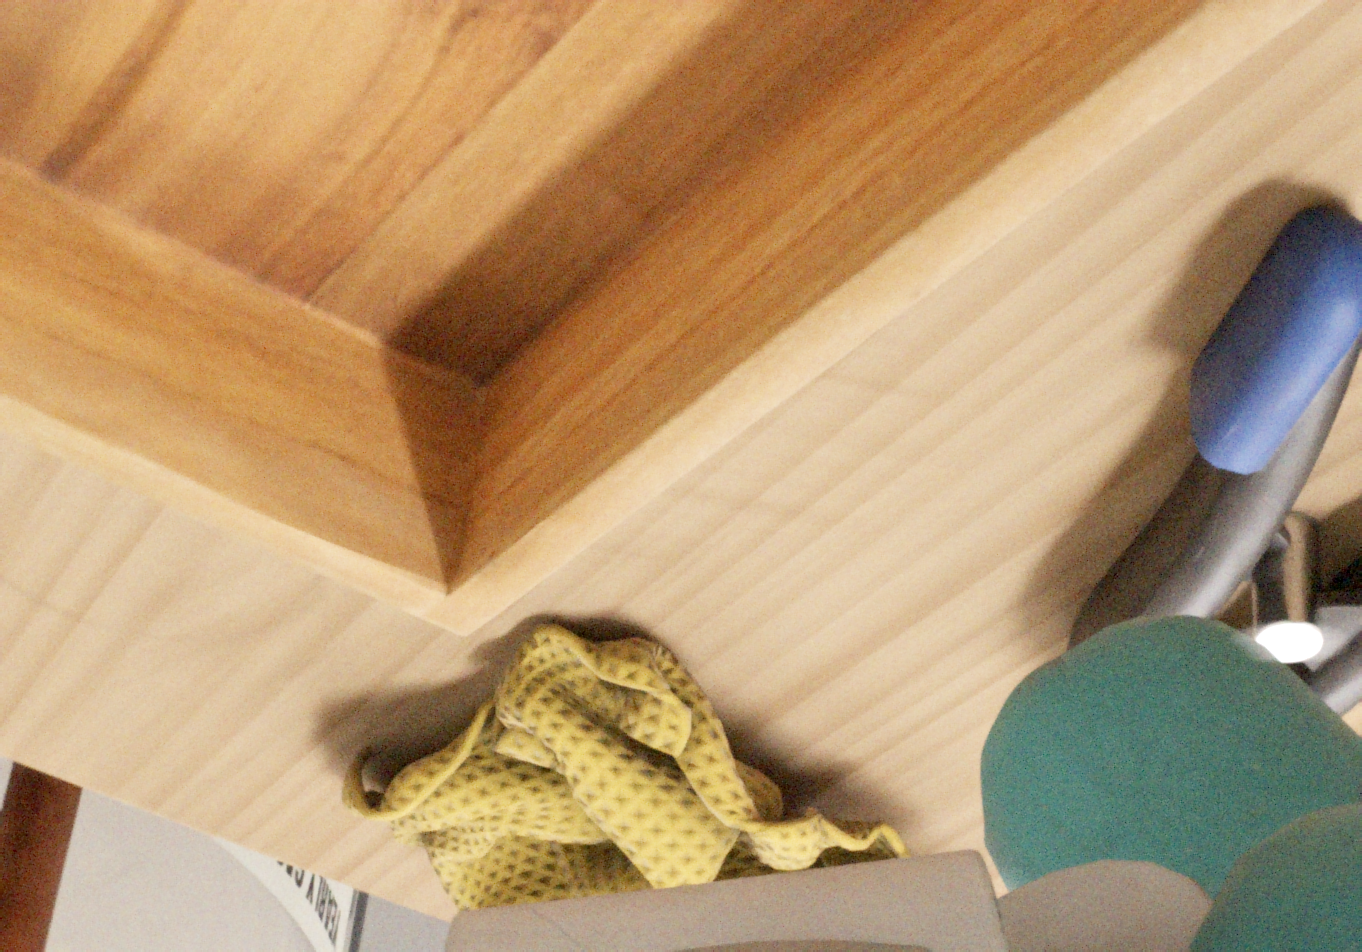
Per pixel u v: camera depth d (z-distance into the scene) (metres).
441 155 0.392
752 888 0.082
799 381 0.362
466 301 0.422
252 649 0.544
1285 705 0.138
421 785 0.536
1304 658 0.467
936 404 0.449
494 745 0.539
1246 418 0.406
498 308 0.423
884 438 0.459
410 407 0.431
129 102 0.388
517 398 0.427
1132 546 0.468
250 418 0.410
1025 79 0.323
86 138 0.396
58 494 0.502
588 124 0.383
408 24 0.369
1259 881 0.084
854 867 0.082
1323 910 0.080
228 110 0.388
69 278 0.401
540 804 0.547
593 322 0.412
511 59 0.373
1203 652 0.140
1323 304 0.384
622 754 0.523
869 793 0.569
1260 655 0.142
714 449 0.378
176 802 0.610
